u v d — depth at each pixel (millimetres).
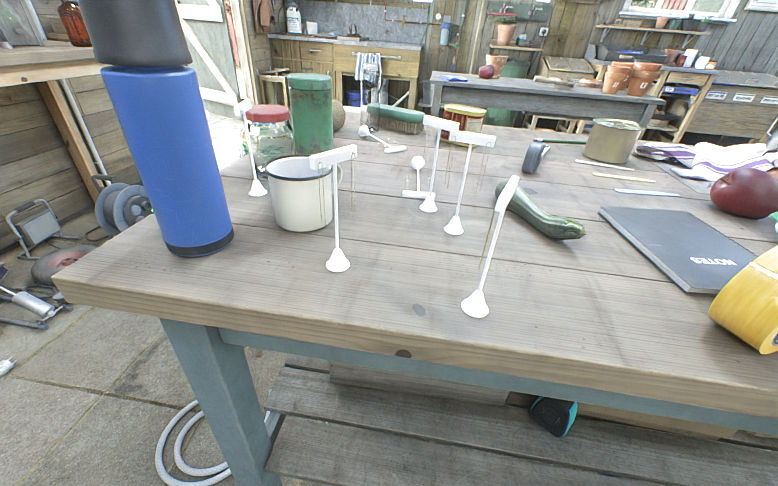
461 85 1829
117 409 1032
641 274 420
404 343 324
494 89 1816
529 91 1797
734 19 3409
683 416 429
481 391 835
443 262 414
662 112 3771
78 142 1793
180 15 3479
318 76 674
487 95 1850
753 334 299
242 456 651
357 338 330
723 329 346
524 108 1858
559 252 451
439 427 805
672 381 299
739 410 306
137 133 308
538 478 726
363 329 321
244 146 2445
